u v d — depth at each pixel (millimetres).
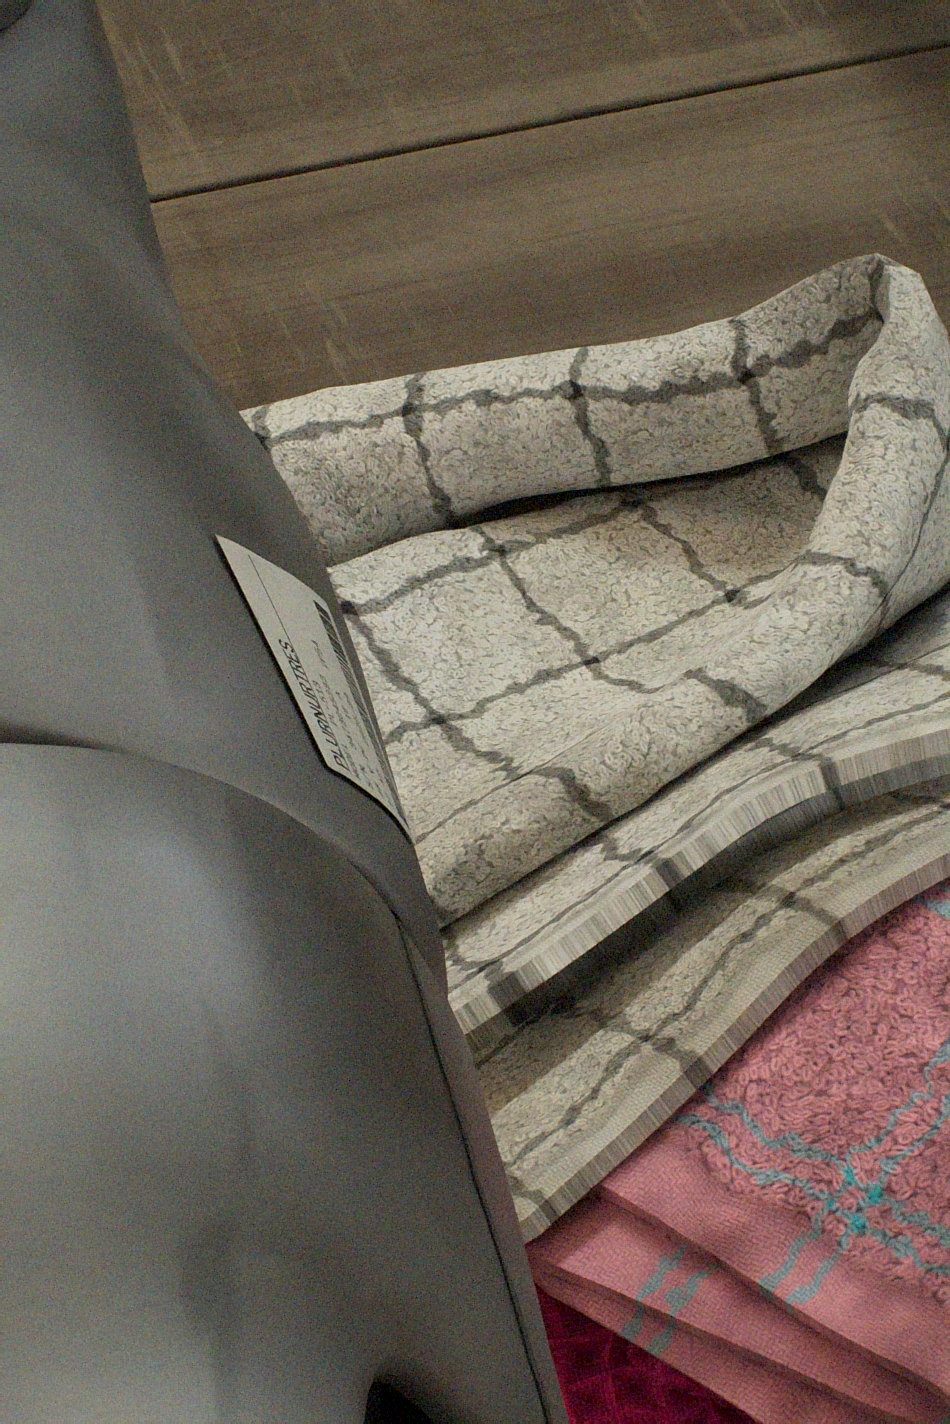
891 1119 580
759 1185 579
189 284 777
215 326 769
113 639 220
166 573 229
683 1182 582
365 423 698
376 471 699
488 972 609
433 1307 190
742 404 684
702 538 703
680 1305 576
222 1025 196
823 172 815
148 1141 184
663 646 679
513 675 675
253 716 223
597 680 673
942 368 670
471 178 805
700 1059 588
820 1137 581
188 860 205
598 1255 583
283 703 227
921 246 801
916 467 660
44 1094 186
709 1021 593
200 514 238
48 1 301
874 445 659
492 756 656
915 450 660
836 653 651
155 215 790
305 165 806
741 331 683
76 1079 188
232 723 221
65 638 218
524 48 836
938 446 667
